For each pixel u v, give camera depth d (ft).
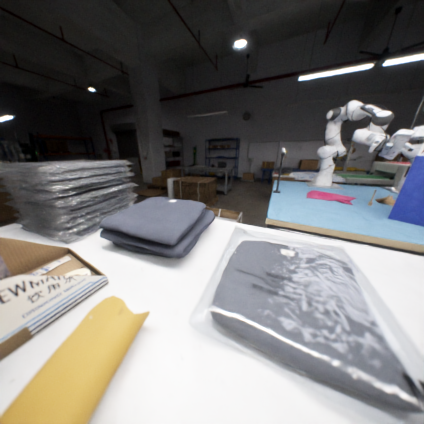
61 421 0.584
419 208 2.360
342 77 15.550
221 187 15.098
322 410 0.715
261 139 20.422
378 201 3.426
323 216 2.770
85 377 0.693
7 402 0.749
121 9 12.735
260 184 19.270
